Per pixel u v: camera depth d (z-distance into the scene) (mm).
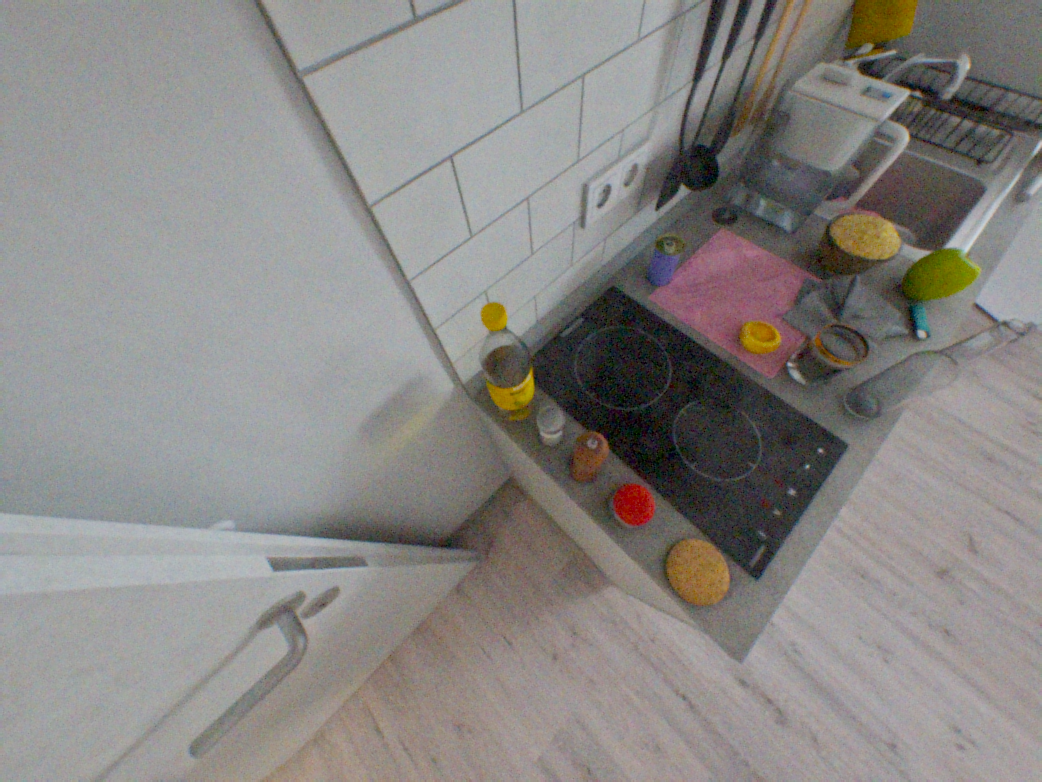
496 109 358
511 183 435
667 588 528
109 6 179
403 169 330
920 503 1382
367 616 720
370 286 396
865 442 604
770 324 715
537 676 1217
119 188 220
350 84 262
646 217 779
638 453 613
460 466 967
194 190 245
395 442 646
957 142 928
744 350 693
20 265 212
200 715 452
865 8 841
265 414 404
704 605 510
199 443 369
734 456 601
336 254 345
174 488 381
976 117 831
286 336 362
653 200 750
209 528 449
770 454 599
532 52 347
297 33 226
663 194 659
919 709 1125
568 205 547
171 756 469
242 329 327
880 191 1000
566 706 1178
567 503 707
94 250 229
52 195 204
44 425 268
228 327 317
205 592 302
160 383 306
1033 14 828
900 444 1483
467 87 323
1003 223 795
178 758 490
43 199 202
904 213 992
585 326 734
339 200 315
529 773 1113
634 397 659
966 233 786
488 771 1120
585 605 1299
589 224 609
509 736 1154
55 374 254
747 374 671
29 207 201
